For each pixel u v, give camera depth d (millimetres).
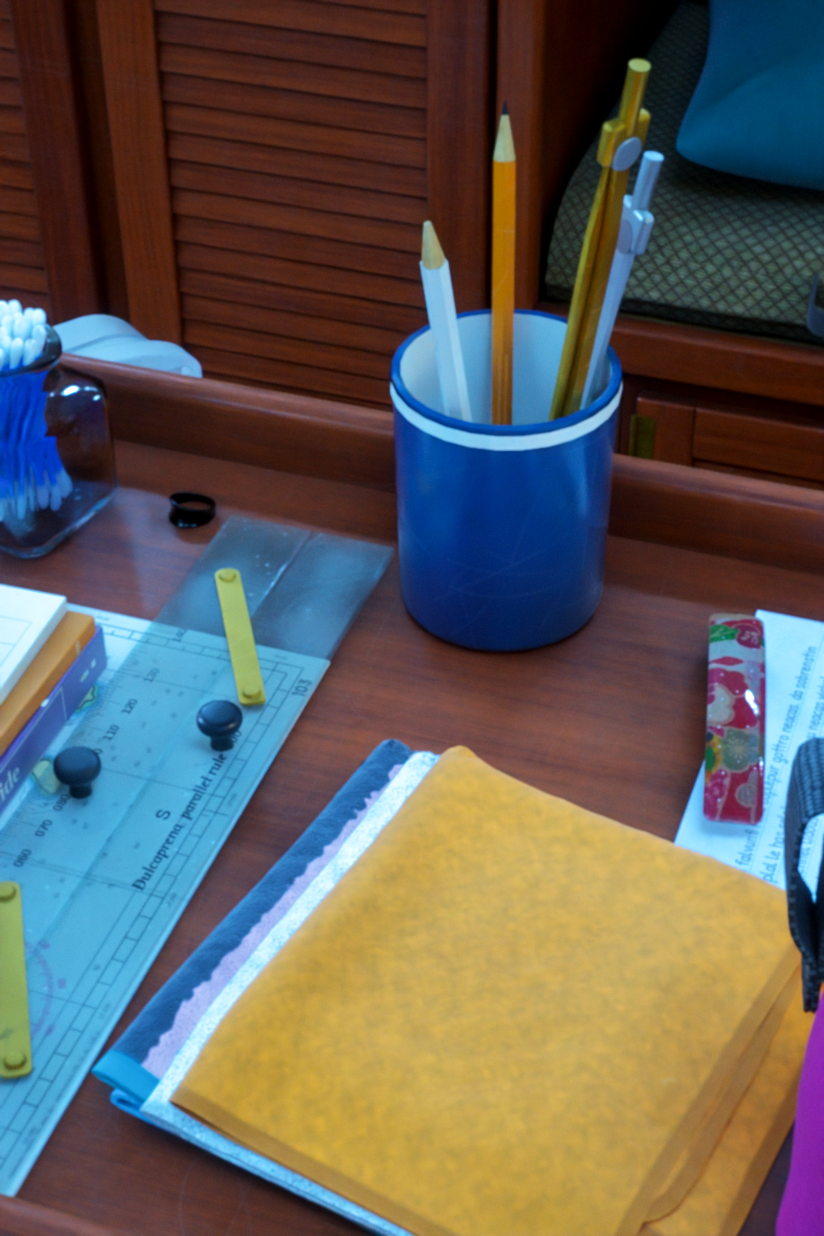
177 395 818
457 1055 563
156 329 1840
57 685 693
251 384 1850
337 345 1795
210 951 602
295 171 1702
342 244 1732
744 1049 577
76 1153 571
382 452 800
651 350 1680
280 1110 559
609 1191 537
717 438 1715
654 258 1673
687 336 1666
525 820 630
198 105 1700
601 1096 553
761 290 1651
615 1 1785
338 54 1628
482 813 631
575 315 651
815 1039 489
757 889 606
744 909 603
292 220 1732
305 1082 560
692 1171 549
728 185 1703
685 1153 551
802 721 704
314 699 716
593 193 1703
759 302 1655
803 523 756
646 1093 556
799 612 751
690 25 1939
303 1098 558
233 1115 559
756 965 592
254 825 669
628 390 1736
